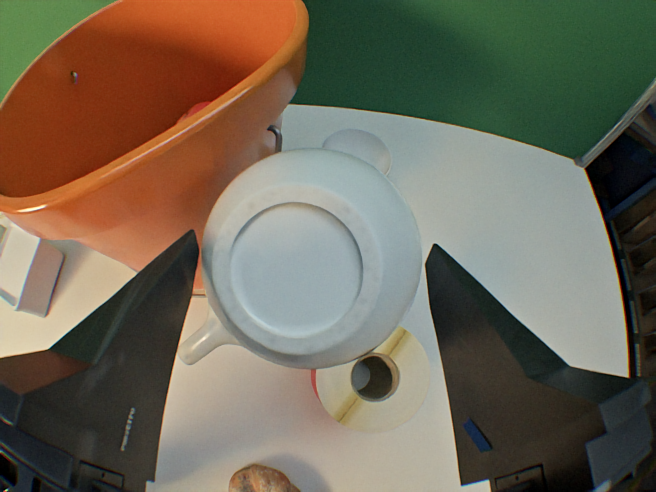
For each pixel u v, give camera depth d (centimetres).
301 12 14.9
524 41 31.3
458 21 31.1
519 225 44.2
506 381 6.0
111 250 17.0
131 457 5.3
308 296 8.5
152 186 11.2
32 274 26.2
